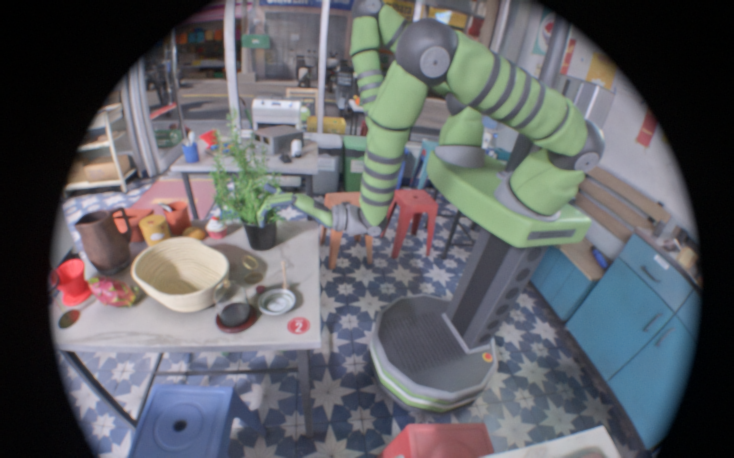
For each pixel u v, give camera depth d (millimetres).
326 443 1200
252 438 1167
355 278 2051
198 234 928
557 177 592
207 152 1597
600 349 1570
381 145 513
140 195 2584
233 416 852
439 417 1355
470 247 2594
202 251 803
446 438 846
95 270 770
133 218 943
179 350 646
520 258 984
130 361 1323
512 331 1855
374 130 500
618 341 1455
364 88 789
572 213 741
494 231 732
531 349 1756
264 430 1162
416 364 1257
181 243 803
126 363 1311
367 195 616
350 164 2830
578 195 2094
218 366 1395
